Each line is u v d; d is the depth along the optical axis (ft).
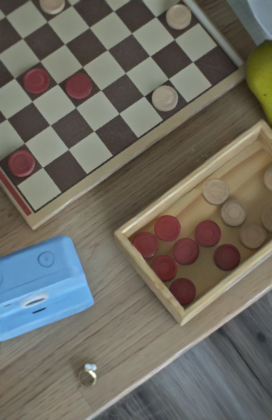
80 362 3.153
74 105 3.353
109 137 3.323
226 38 3.468
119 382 3.138
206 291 3.195
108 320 3.191
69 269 2.949
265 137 3.250
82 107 3.351
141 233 3.219
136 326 3.187
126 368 3.150
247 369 5.561
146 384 5.531
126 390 3.133
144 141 3.321
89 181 3.280
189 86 3.378
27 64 3.392
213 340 5.603
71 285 3.057
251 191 3.289
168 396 5.515
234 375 5.551
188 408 5.498
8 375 3.139
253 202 3.279
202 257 3.226
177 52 3.411
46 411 3.110
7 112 3.343
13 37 3.419
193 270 3.213
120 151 3.310
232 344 5.601
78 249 3.254
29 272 2.944
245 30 3.477
